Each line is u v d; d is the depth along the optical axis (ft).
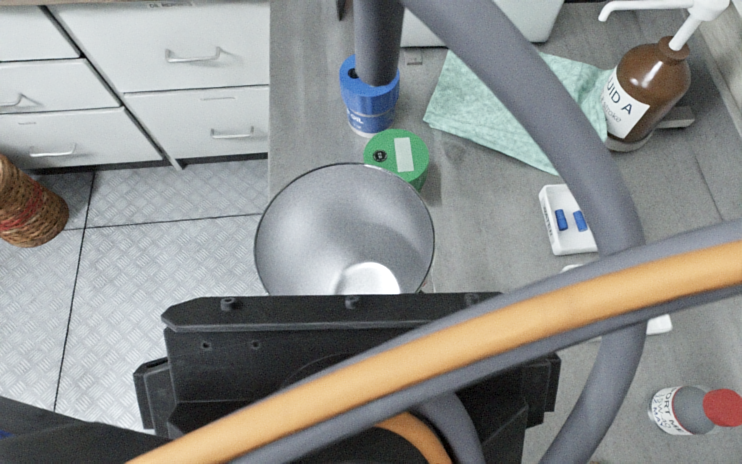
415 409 0.214
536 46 2.251
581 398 0.237
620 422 1.604
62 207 4.817
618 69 1.784
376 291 0.845
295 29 2.220
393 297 0.486
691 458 1.572
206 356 0.456
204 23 3.386
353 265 0.861
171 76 3.819
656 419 1.565
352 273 0.858
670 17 2.146
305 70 2.124
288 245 0.705
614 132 1.938
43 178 5.045
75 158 4.662
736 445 1.598
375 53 0.186
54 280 4.611
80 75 3.685
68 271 4.657
